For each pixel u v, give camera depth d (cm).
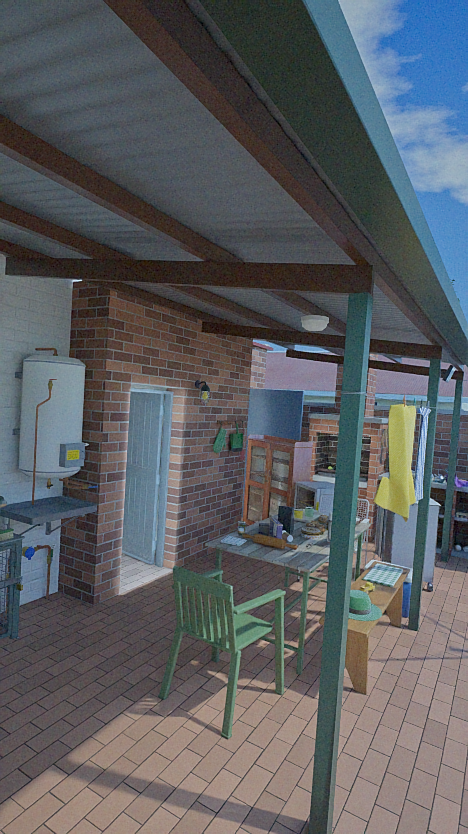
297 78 74.6
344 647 185.5
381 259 192.1
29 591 380.7
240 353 556.5
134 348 400.3
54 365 335.1
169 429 472.1
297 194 123.6
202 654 319.3
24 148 129.3
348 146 92.8
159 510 480.7
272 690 283.9
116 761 220.9
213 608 251.1
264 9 62.0
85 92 108.0
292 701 274.6
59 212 205.9
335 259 206.0
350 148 93.5
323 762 184.9
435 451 644.9
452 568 536.3
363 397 180.8
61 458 339.9
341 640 181.1
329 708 183.6
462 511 620.7
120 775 212.9
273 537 331.0
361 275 178.3
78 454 347.3
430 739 249.9
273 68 72.7
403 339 427.7
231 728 242.0
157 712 257.2
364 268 177.7
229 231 194.4
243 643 256.4
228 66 86.7
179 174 143.2
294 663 315.5
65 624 348.3
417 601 373.7
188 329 464.3
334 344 410.2
